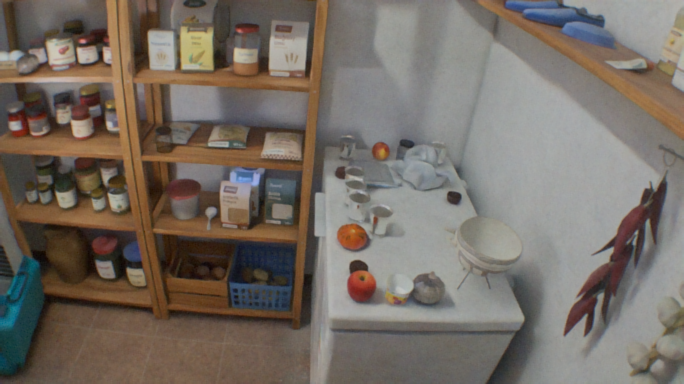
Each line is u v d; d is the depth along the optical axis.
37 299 1.746
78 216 1.727
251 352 1.941
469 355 1.209
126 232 2.118
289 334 2.054
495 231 1.228
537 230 1.256
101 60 1.511
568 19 0.861
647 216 0.731
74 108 1.554
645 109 0.501
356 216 1.402
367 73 1.722
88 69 1.421
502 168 1.526
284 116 1.813
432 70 1.721
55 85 1.672
